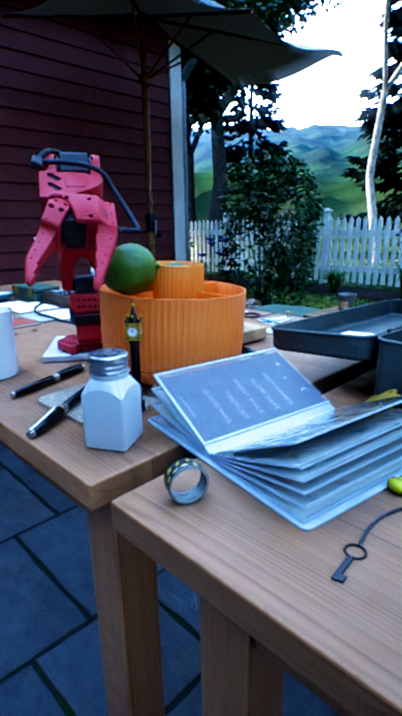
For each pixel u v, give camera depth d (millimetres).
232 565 295
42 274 2951
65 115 2845
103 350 450
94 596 1211
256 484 381
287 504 354
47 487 1723
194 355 551
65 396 583
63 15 2416
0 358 652
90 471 411
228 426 457
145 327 537
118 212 3261
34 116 2720
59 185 450
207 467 415
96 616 1155
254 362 553
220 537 322
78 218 425
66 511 1583
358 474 394
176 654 1044
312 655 240
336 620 253
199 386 493
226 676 393
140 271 525
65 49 2770
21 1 2545
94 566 543
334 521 337
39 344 862
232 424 461
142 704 583
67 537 1443
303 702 935
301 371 681
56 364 734
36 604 1189
